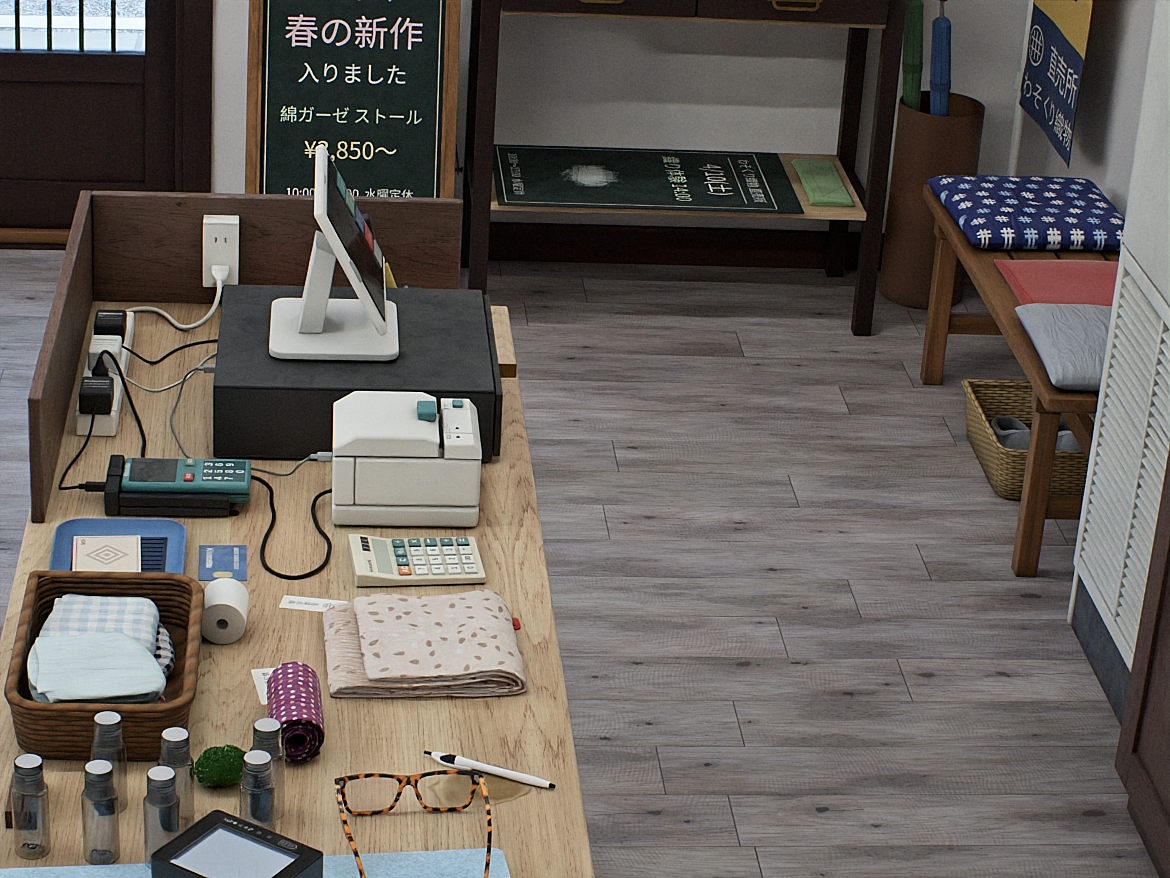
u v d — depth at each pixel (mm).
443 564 3025
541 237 6387
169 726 2610
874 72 6291
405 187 5884
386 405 3145
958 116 6267
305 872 2327
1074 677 4729
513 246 6390
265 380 3238
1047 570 5102
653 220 6405
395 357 3311
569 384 5764
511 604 2972
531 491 3233
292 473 3191
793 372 5898
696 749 4436
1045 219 5508
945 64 6017
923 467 5491
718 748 4443
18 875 2432
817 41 6246
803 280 6408
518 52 6195
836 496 5342
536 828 2567
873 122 5920
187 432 3325
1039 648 4819
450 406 3173
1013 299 5229
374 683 2767
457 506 3118
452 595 2919
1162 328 4348
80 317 3500
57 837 2497
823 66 6274
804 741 4479
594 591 4918
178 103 6172
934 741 4502
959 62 6297
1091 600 4774
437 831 2551
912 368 5960
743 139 6336
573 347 5949
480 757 2678
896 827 4253
